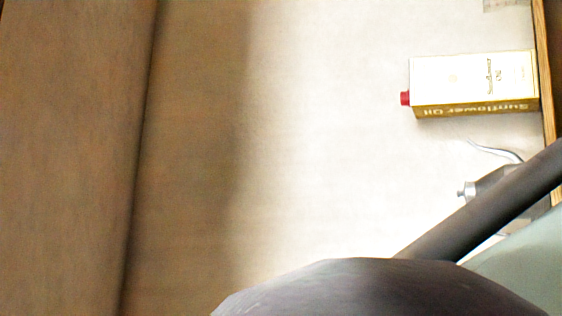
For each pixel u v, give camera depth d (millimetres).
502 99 1989
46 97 1811
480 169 2052
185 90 2287
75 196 1894
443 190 2045
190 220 2124
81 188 1923
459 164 2066
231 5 2379
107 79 2086
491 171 2045
